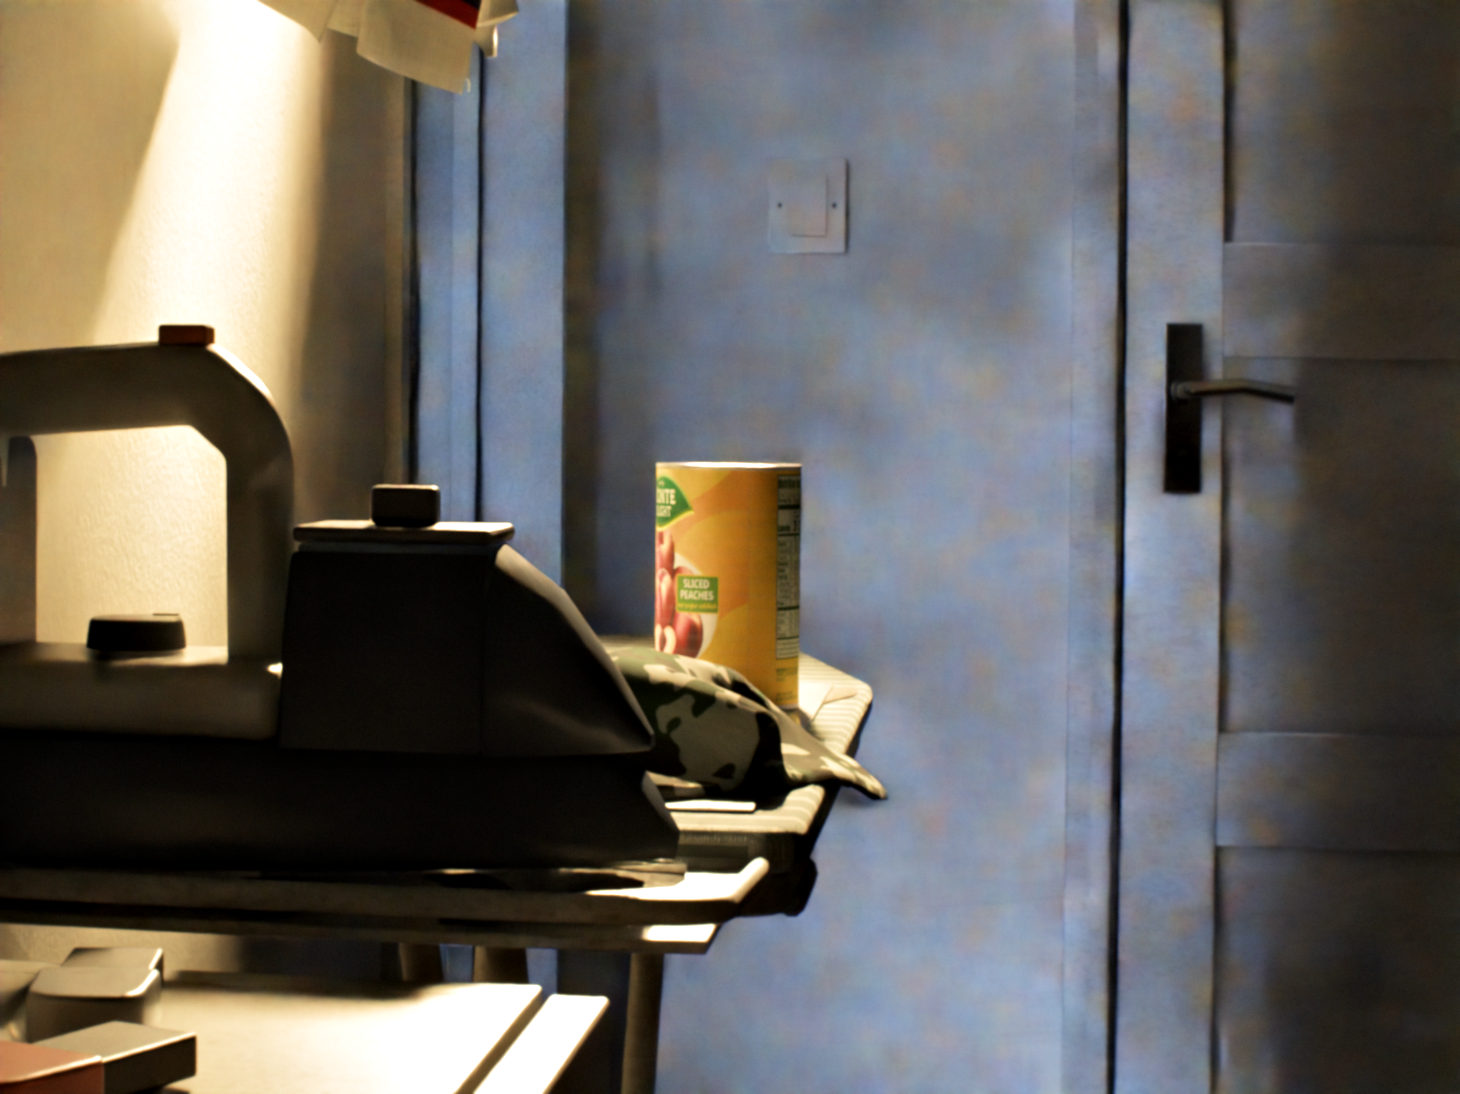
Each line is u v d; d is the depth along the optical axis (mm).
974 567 3255
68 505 1571
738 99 3292
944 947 3267
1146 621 3227
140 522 1704
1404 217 3187
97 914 991
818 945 3290
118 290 1656
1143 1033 3233
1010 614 3250
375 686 1006
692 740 1211
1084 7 3212
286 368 2046
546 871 1016
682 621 1531
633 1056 1659
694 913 951
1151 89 3217
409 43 1693
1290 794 3203
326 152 2159
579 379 3326
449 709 1001
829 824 3286
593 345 3323
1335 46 3196
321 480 2155
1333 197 3199
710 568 1523
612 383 3320
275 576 1046
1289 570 3213
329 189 2170
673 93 3304
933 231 3258
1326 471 3205
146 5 1703
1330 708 3208
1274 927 3221
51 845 1014
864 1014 3283
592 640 1031
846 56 3271
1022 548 3246
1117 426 3227
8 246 1471
